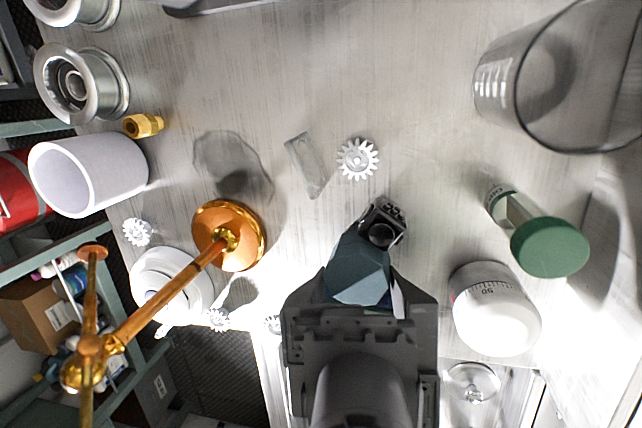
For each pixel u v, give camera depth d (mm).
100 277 1456
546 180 239
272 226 320
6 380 1623
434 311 207
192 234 336
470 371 381
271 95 266
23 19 1292
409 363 192
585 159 226
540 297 278
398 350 191
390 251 297
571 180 234
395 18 222
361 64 239
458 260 283
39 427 1487
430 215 273
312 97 258
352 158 259
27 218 1228
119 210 366
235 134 289
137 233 350
